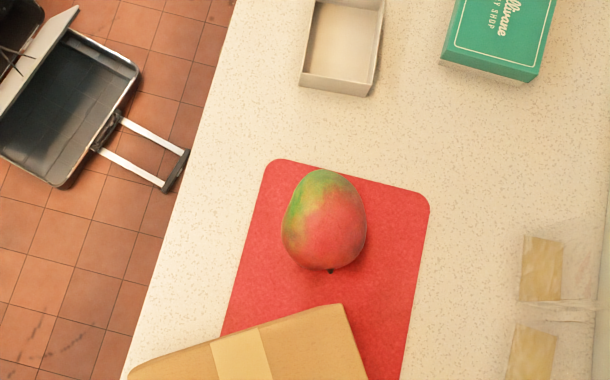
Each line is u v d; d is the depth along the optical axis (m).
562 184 0.662
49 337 1.474
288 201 0.648
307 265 0.574
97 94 1.619
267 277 0.625
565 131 0.679
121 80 1.631
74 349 1.468
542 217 0.652
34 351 1.465
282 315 0.615
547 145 0.674
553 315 0.624
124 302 1.499
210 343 0.471
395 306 0.620
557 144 0.675
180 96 1.651
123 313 1.492
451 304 0.625
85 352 1.466
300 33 0.707
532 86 0.693
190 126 1.628
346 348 0.472
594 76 0.697
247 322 0.613
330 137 0.673
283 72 0.693
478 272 0.635
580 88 0.693
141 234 1.546
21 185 1.575
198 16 1.718
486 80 0.694
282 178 0.655
